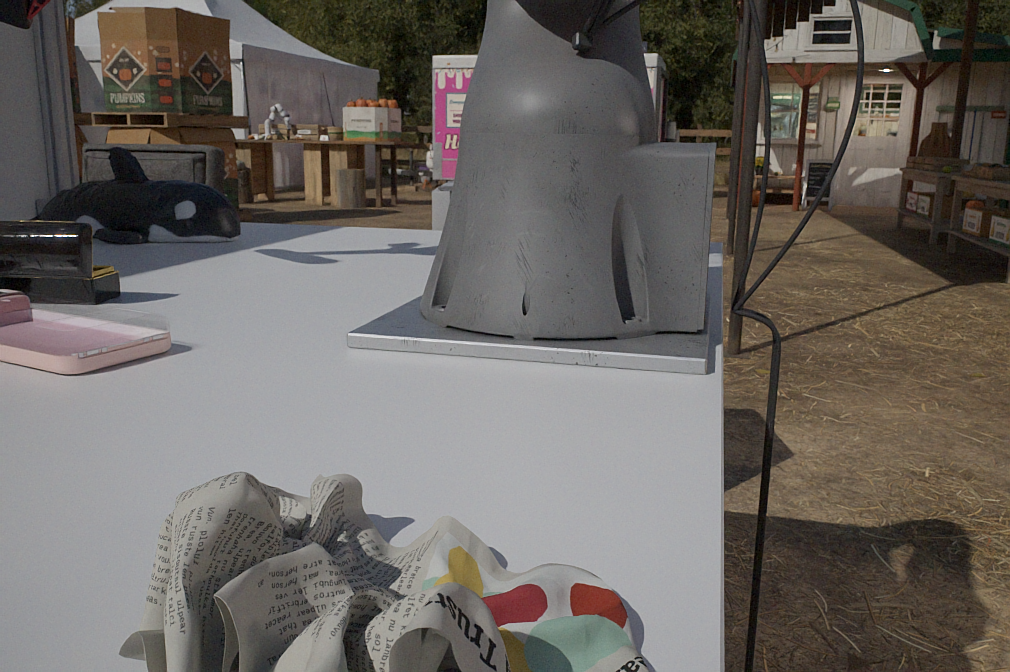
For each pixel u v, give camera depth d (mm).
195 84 8729
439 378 599
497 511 387
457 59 13895
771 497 2384
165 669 254
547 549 352
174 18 8380
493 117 680
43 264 808
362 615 249
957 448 2790
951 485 2487
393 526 371
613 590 321
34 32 1617
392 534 364
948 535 2168
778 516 2264
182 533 251
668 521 380
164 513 380
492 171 684
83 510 382
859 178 13210
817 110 13142
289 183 15525
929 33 11629
